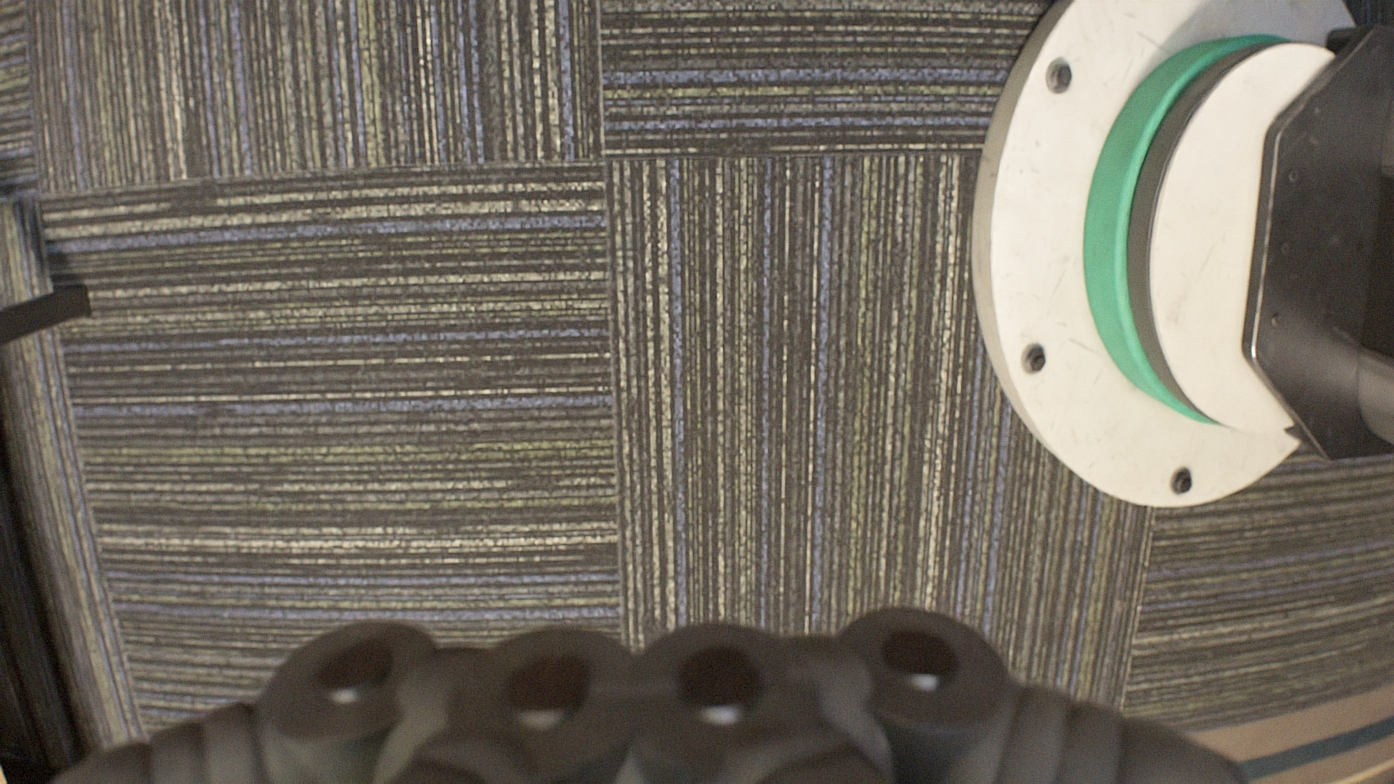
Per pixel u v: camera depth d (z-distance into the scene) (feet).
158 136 2.072
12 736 2.542
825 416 2.325
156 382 2.237
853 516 2.403
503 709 0.186
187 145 2.082
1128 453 2.220
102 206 2.109
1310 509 2.466
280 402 2.264
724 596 2.452
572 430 2.311
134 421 2.263
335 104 2.076
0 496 2.309
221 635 2.441
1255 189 1.741
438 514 2.360
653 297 2.227
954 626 0.219
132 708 2.505
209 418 2.268
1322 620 2.579
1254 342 1.776
